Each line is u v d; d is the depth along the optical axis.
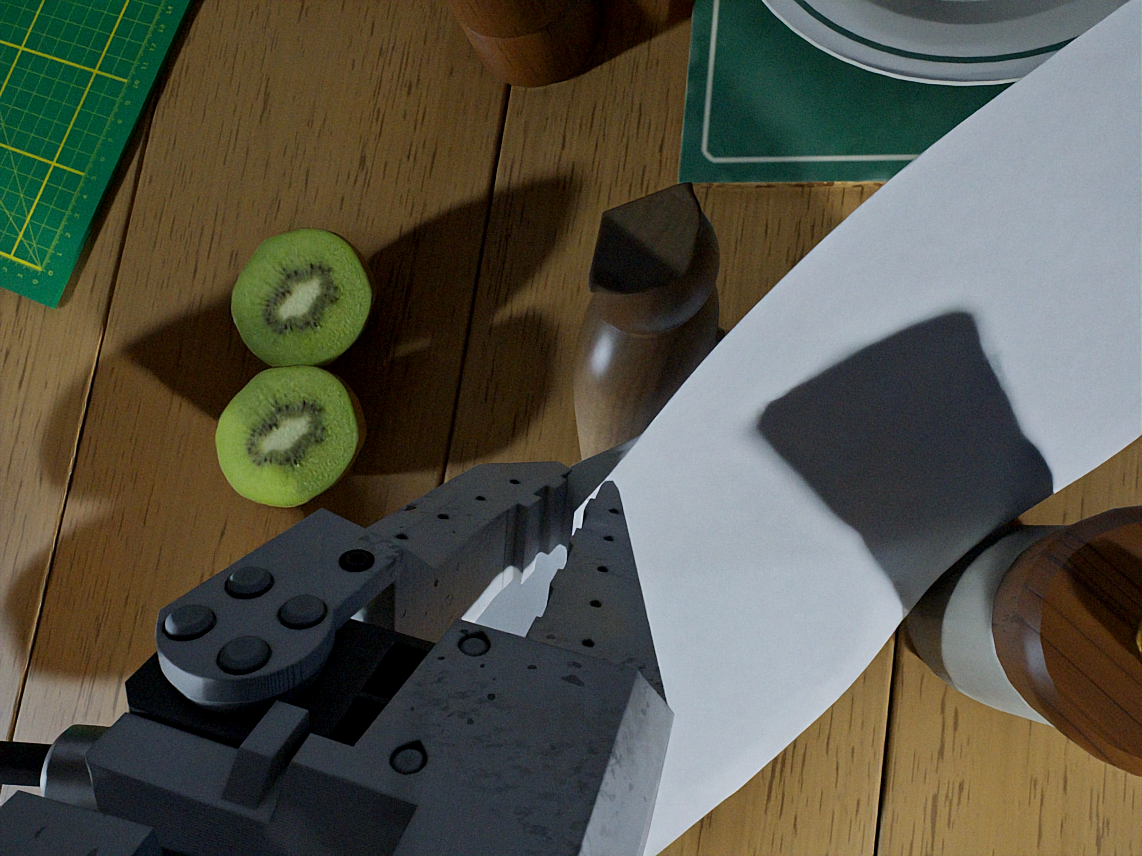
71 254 0.427
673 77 0.371
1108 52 0.159
